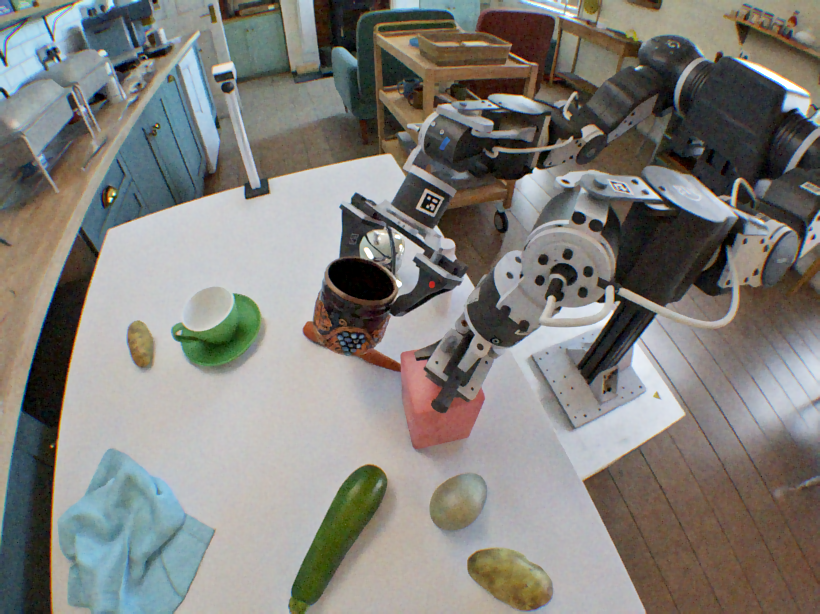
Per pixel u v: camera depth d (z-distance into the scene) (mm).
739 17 1495
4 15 681
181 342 522
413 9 1843
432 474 451
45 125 679
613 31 2506
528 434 481
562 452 462
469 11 3847
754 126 312
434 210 388
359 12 3219
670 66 397
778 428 1192
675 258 211
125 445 455
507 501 426
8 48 855
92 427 467
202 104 2195
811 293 1704
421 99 1657
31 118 607
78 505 361
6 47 843
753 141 321
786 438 1156
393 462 461
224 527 399
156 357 553
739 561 891
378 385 530
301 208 787
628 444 780
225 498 422
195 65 2082
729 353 1455
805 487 979
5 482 329
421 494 435
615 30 2569
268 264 682
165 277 667
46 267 552
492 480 444
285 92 3378
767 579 823
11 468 374
